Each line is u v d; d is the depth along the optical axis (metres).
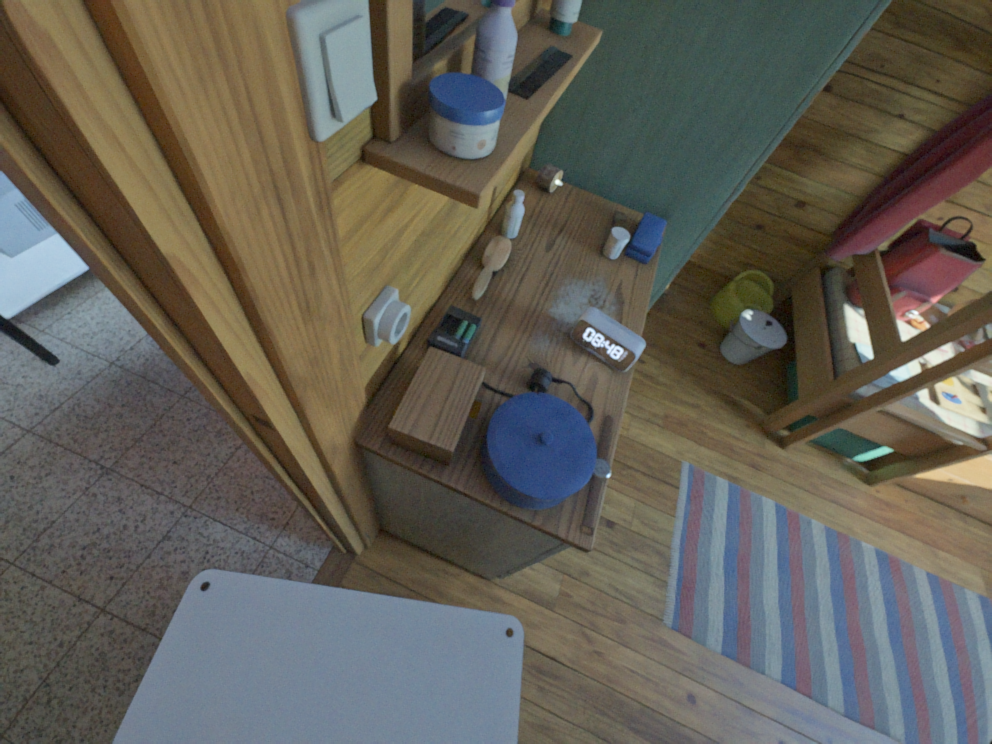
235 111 0.232
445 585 1.332
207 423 1.475
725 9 0.870
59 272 1.440
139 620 1.158
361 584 1.293
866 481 1.840
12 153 0.202
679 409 1.873
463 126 0.381
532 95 0.510
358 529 1.082
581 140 1.171
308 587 0.533
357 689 0.488
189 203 0.250
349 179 0.398
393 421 0.660
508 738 0.489
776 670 1.367
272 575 1.265
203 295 0.288
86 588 1.176
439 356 0.742
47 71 0.168
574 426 0.702
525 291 0.965
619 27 0.954
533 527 0.693
